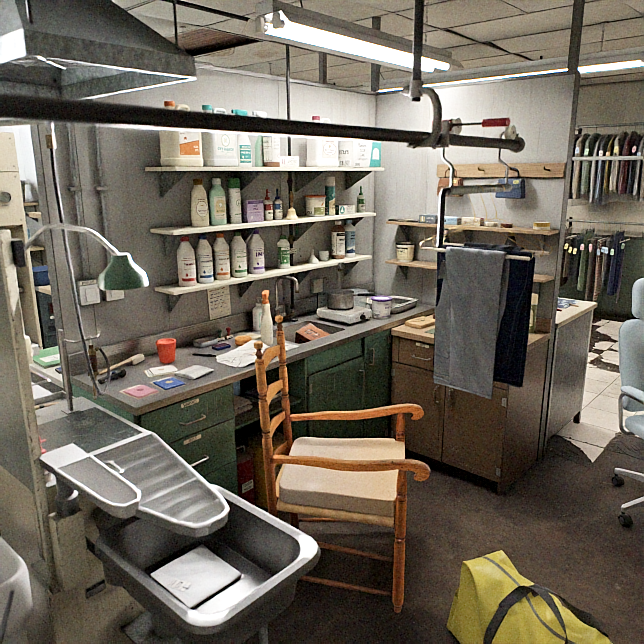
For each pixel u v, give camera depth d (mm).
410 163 3846
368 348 3381
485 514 3092
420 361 3431
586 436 3992
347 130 1296
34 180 5216
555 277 3349
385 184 4011
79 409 2189
